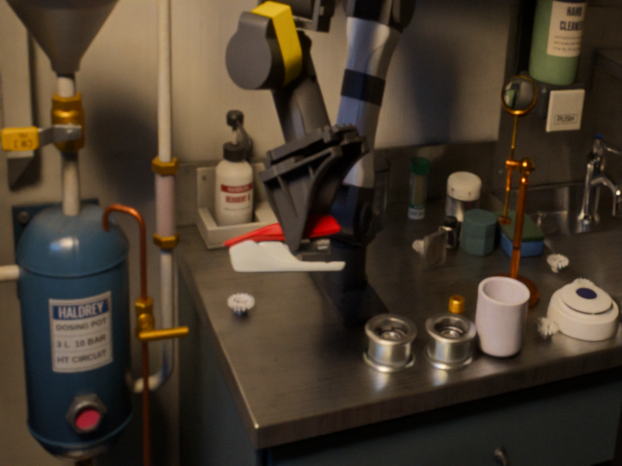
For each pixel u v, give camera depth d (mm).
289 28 1057
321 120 1110
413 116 1685
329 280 1393
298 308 1360
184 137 1494
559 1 1644
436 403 1248
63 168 1169
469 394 1272
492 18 1701
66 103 1136
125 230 1495
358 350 1288
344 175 1159
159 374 1324
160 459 1655
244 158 1480
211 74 1483
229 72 1045
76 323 1178
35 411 1223
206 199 1521
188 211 1521
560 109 1692
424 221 1661
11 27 1278
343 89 1339
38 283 1158
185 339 1526
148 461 1291
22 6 1055
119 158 1454
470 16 1677
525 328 1396
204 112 1497
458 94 1716
